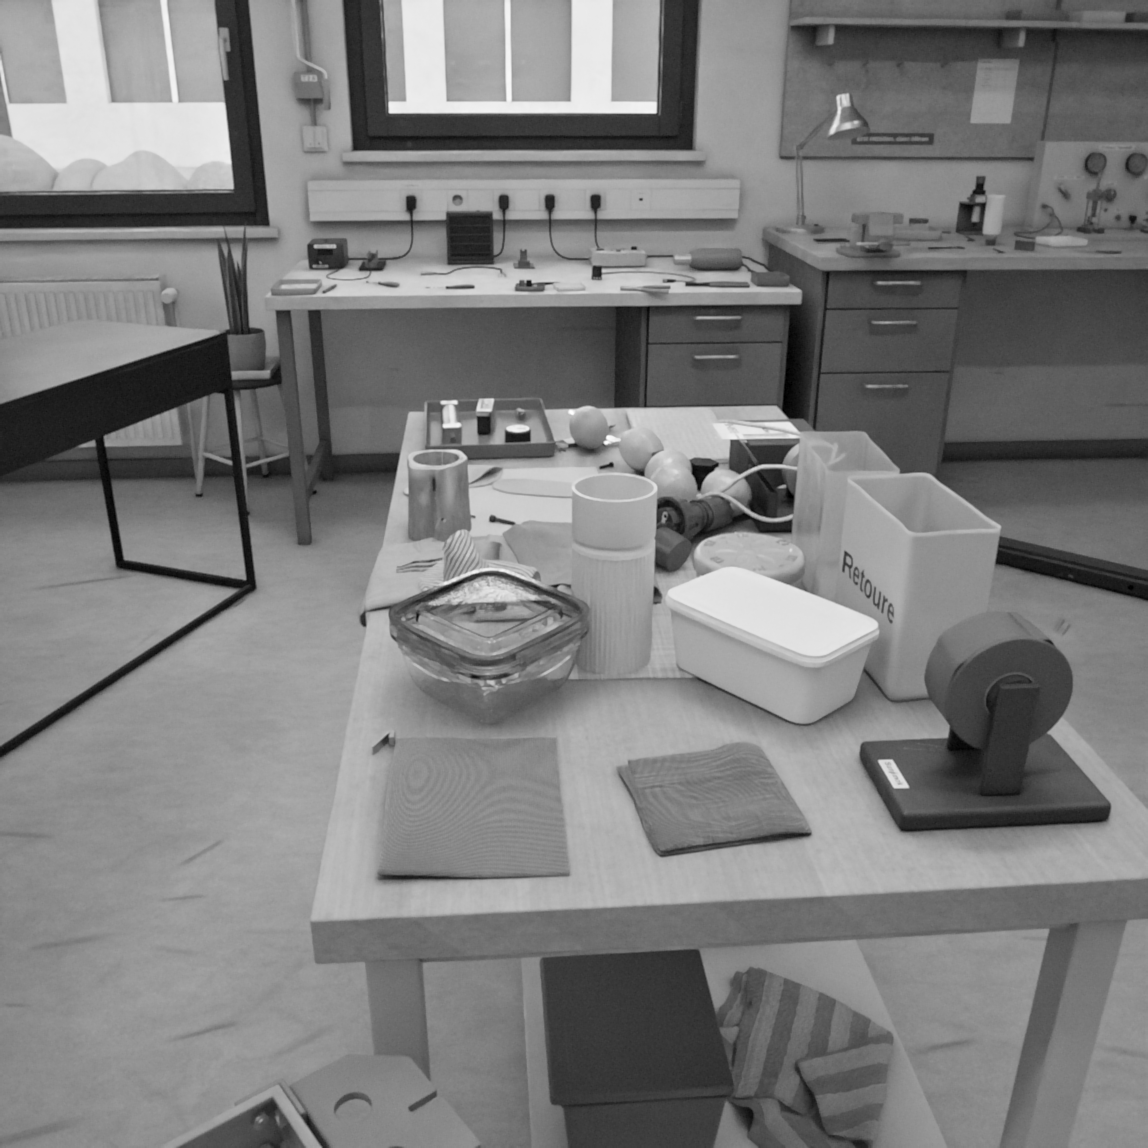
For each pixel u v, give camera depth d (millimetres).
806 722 1008
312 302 3307
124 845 2212
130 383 2710
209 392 2997
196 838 2234
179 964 1914
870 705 1044
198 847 2208
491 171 3936
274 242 3974
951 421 4436
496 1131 1611
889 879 816
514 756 961
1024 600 3274
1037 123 3992
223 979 1883
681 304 3393
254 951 1944
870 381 3567
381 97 3859
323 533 3741
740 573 1130
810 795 912
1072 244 3612
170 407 2859
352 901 793
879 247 3293
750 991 1435
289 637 3043
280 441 4262
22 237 3869
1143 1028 1786
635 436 1631
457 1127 709
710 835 854
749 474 1523
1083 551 3618
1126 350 4374
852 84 3894
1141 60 3932
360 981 1881
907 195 4076
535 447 1717
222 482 4213
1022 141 4013
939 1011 1821
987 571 1005
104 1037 1765
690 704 1045
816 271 3490
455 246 3858
